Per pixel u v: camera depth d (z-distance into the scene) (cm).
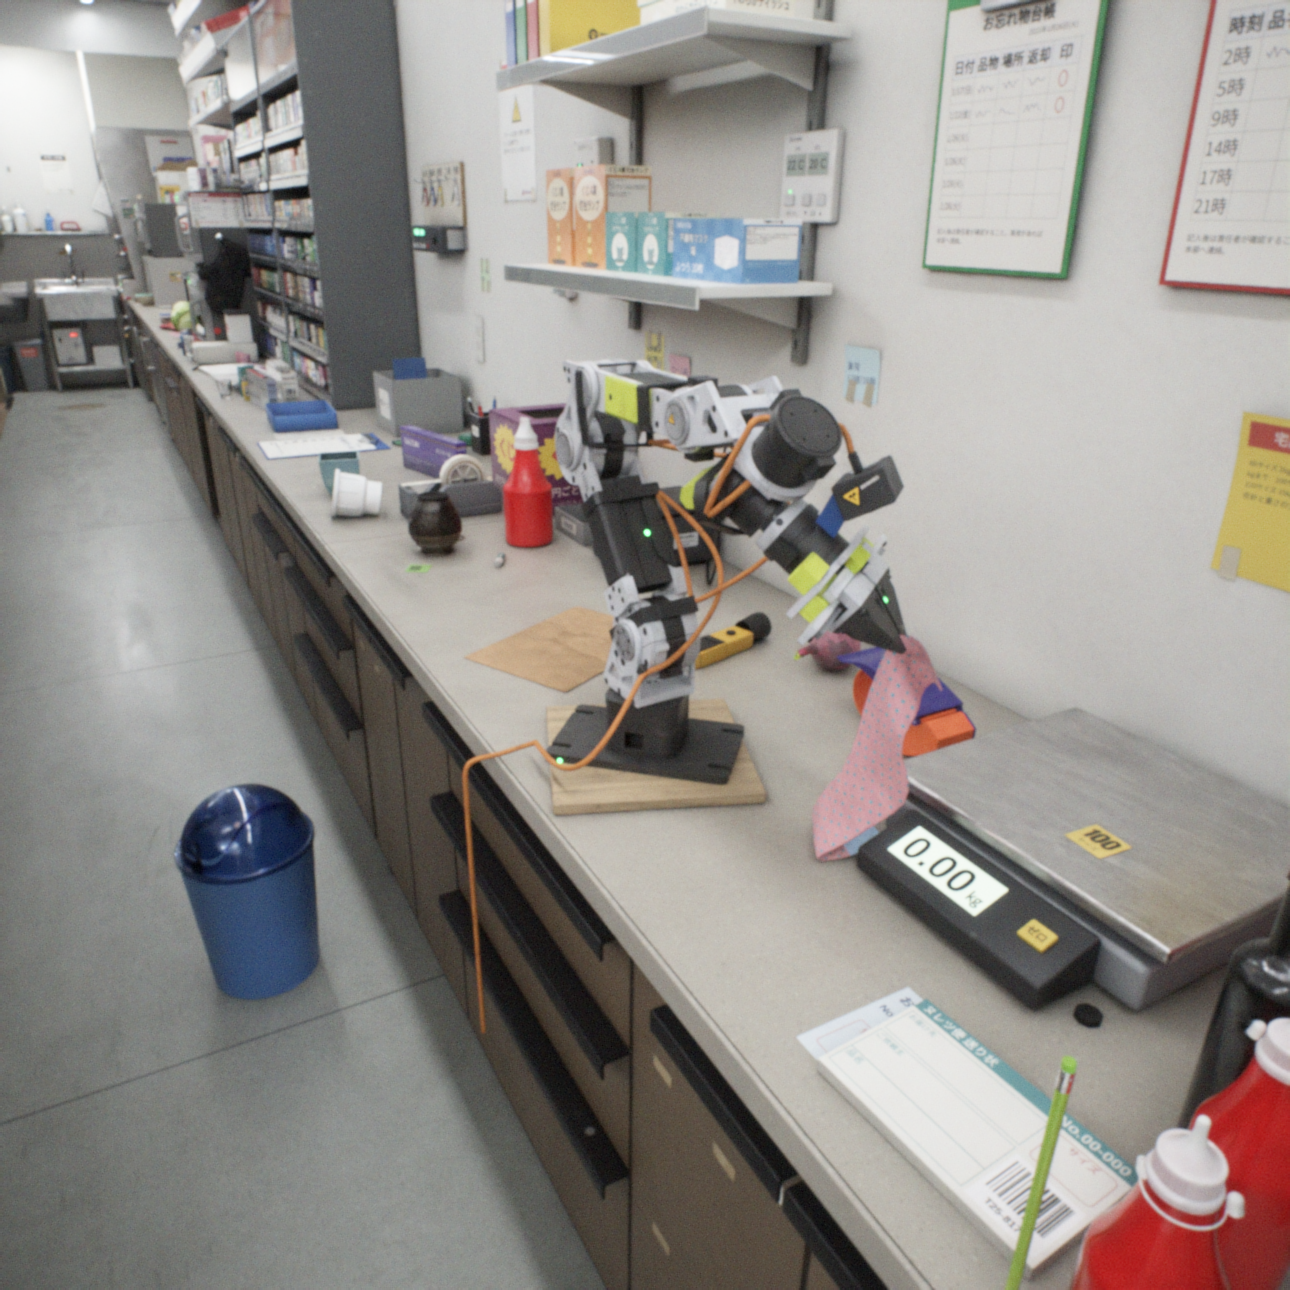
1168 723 108.3
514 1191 149.4
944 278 124.7
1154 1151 47.6
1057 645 119.7
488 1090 166.8
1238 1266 56.3
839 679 135.9
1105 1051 75.1
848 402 145.0
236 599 378.7
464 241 270.6
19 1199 146.7
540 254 229.7
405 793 181.6
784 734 121.2
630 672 106.9
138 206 645.8
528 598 163.5
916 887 88.5
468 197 263.1
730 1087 80.2
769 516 86.1
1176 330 99.3
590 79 169.2
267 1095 165.2
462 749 130.8
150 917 206.7
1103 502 110.4
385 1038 177.1
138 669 319.5
